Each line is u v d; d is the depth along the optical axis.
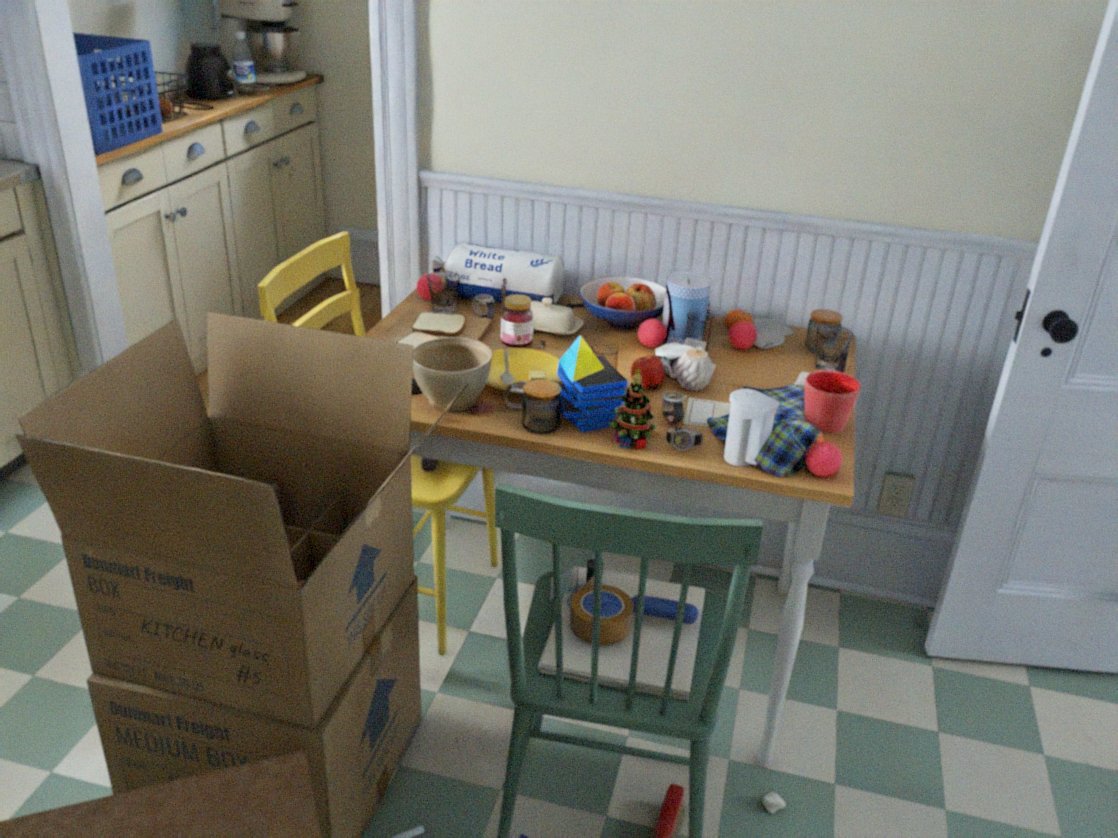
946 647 2.540
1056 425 2.225
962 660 2.566
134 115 3.136
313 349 1.941
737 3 2.217
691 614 1.875
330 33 4.154
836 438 2.004
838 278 2.430
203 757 1.836
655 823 2.087
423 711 2.331
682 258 2.508
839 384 2.051
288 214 4.180
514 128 2.472
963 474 2.579
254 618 1.646
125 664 1.791
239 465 2.089
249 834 1.501
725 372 2.245
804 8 2.187
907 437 2.572
